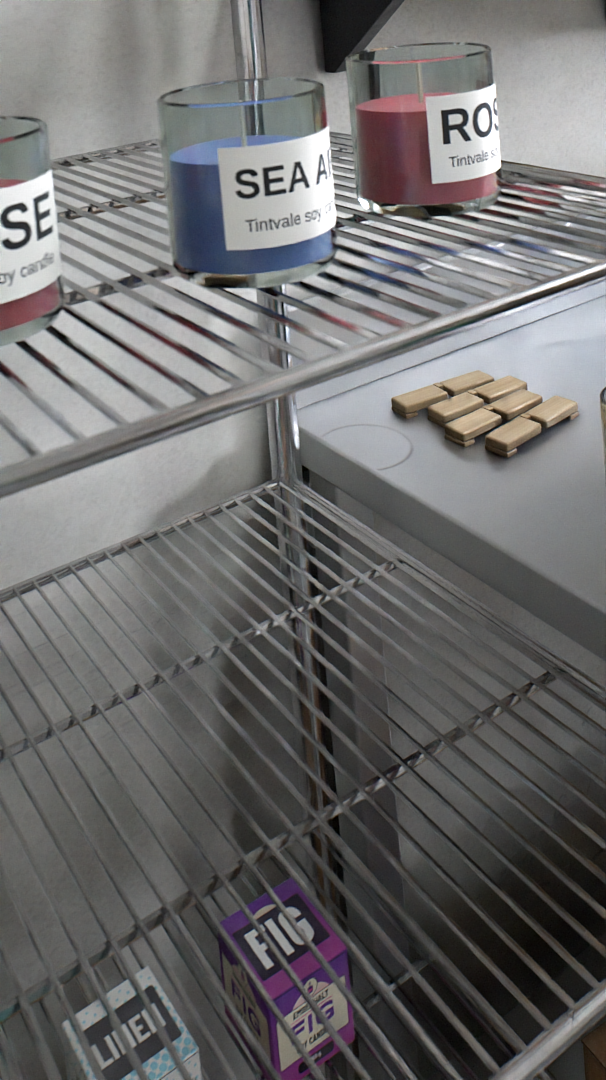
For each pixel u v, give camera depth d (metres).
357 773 0.916
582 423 0.858
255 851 0.488
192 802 0.904
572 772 1.143
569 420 0.865
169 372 0.337
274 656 0.946
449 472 0.802
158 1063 0.605
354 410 0.922
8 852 0.822
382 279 0.410
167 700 0.891
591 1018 0.399
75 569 0.729
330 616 0.646
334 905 0.761
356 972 0.954
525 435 0.827
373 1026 0.402
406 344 0.350
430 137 0.482
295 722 0.562
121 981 0.872
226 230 0.409
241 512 0.927
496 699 0.564
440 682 0.581
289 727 0.955
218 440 0.914
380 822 0.925
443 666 1.048
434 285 1.013
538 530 0.715
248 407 0.320
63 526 0.842
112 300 0.862
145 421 0.304
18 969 0.826
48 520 0.836
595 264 0.400
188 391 0.325
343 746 0.931
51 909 0.840
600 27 1.155
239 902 0.460
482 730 1.075
